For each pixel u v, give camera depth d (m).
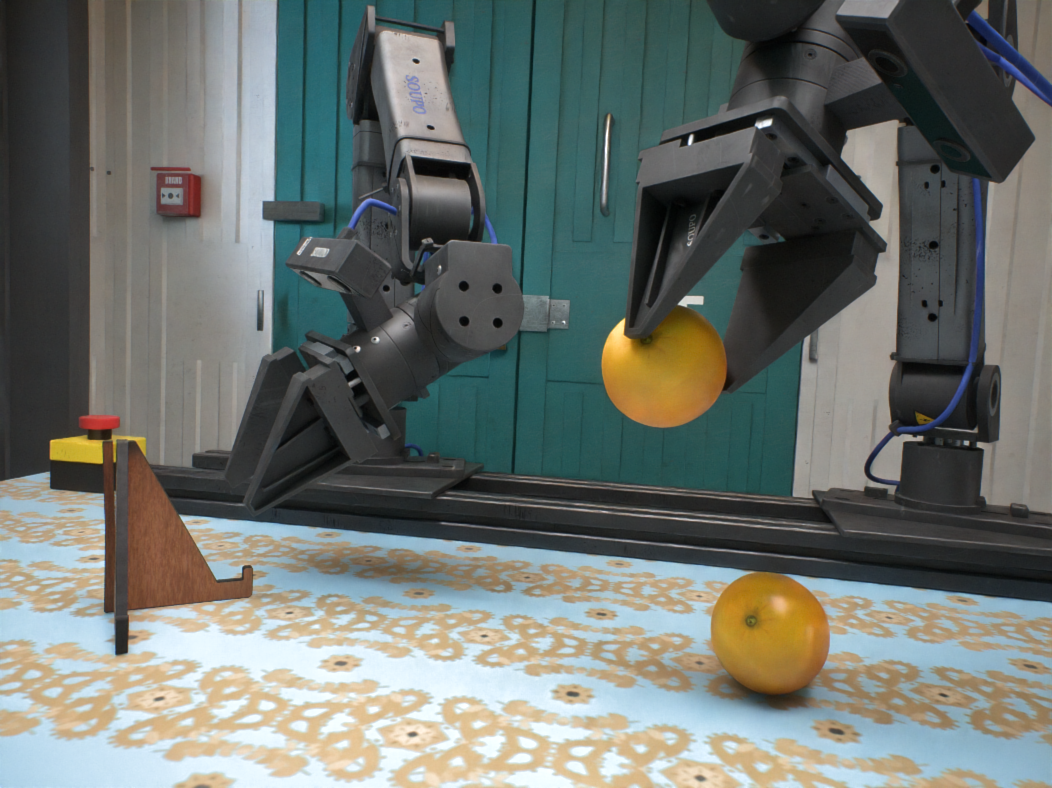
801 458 1.629
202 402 1.916
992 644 0.564
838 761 0.393
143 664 0.466
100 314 1.943
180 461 1.938
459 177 0.665
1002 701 0.473
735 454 1.658
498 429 1.761
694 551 0.722
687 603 0.616
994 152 0.391
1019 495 1.558
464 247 0.530
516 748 0.389
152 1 1.872
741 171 0.362
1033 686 0.497
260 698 0.429
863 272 0.422
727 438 1.663
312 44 1.801
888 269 1.583
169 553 0.557
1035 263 1.529
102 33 1.903
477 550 0.737
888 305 1.587
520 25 1.697
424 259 0.802
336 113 1.796
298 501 0.803
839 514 0.743
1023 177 1.525
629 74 1.657
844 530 0.681
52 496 0.882
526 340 1.735
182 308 1.914
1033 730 0.439
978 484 0.729
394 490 0.759
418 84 0.695
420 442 1.801
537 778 0.364
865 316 1.597
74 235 1.839
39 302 1.853
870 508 0.744
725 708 0.443
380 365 0.574
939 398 0.707
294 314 1.846
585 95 1.678
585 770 0.373
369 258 0.524
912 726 0.434
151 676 0.451
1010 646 0.563
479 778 0.362
